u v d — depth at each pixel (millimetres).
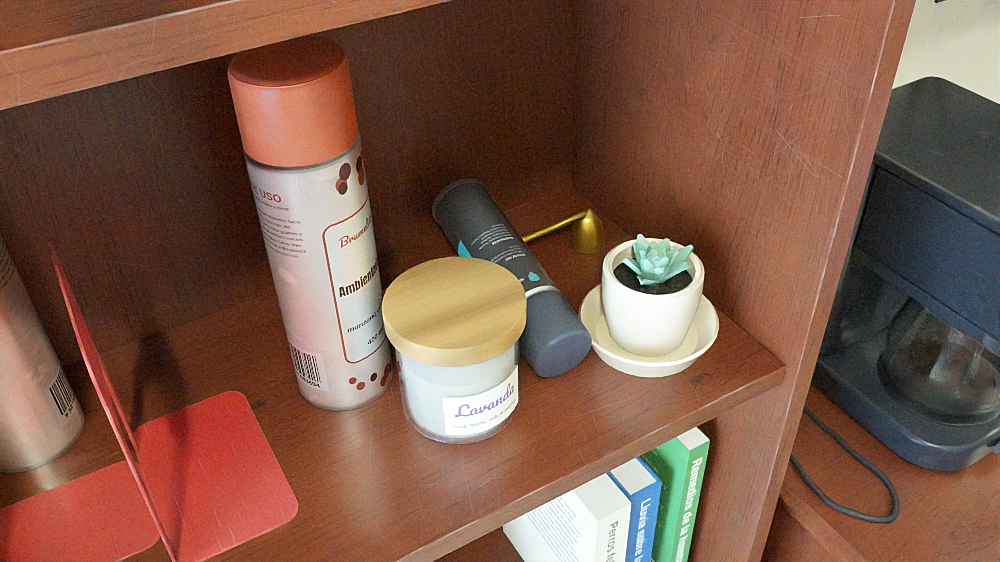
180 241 634
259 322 671
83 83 279
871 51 473
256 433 583
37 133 543
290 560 510
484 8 659
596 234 721
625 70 675
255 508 537
